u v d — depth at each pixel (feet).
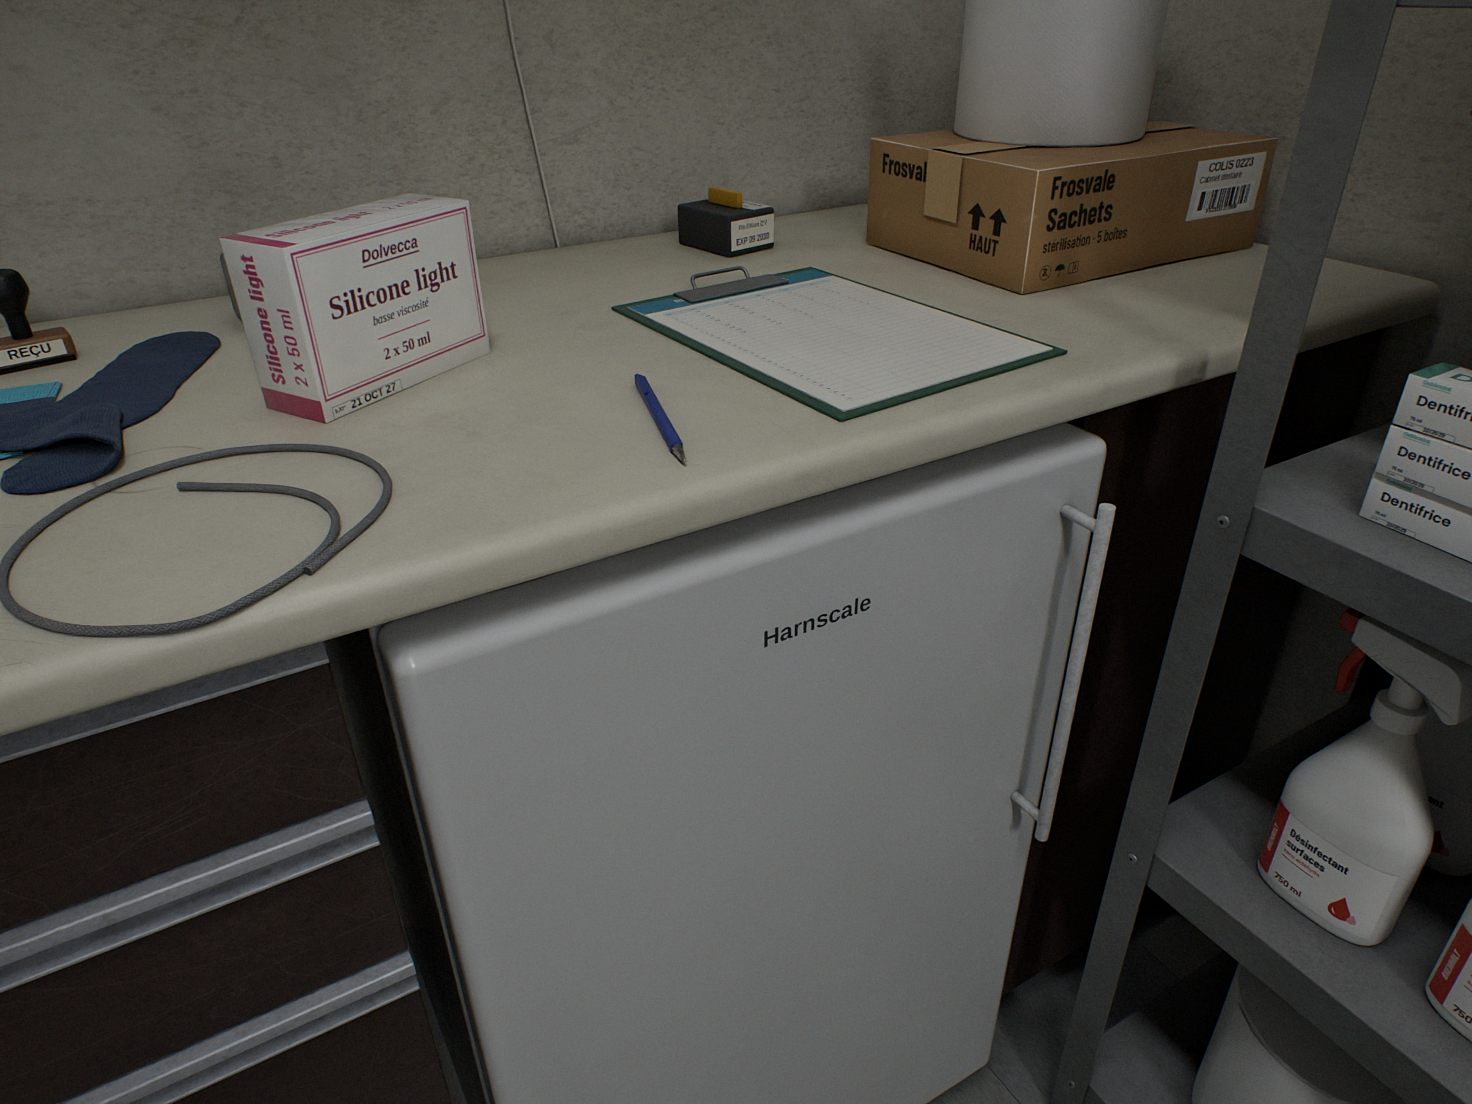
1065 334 2.620
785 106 3.775
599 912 2.246
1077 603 2.951
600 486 1.881
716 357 2.477
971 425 2.179
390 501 1.840
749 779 2.314
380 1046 2.258
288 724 1.786
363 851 1.995
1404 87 2.989
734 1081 2.873
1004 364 2.400
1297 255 2.082
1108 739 3.425
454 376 2.416
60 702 1.437
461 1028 2.739
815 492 2.025
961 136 3.291
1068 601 2.678
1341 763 2.536
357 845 1.970
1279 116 3.332
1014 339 2.546
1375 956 2.617
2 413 2.204
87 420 2.054
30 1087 1.838
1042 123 3.058
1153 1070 3.568
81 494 1.846
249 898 1.904
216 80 2.830
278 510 1.816
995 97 3.103
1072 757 3.349
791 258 3.366
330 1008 2.088
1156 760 2.814
